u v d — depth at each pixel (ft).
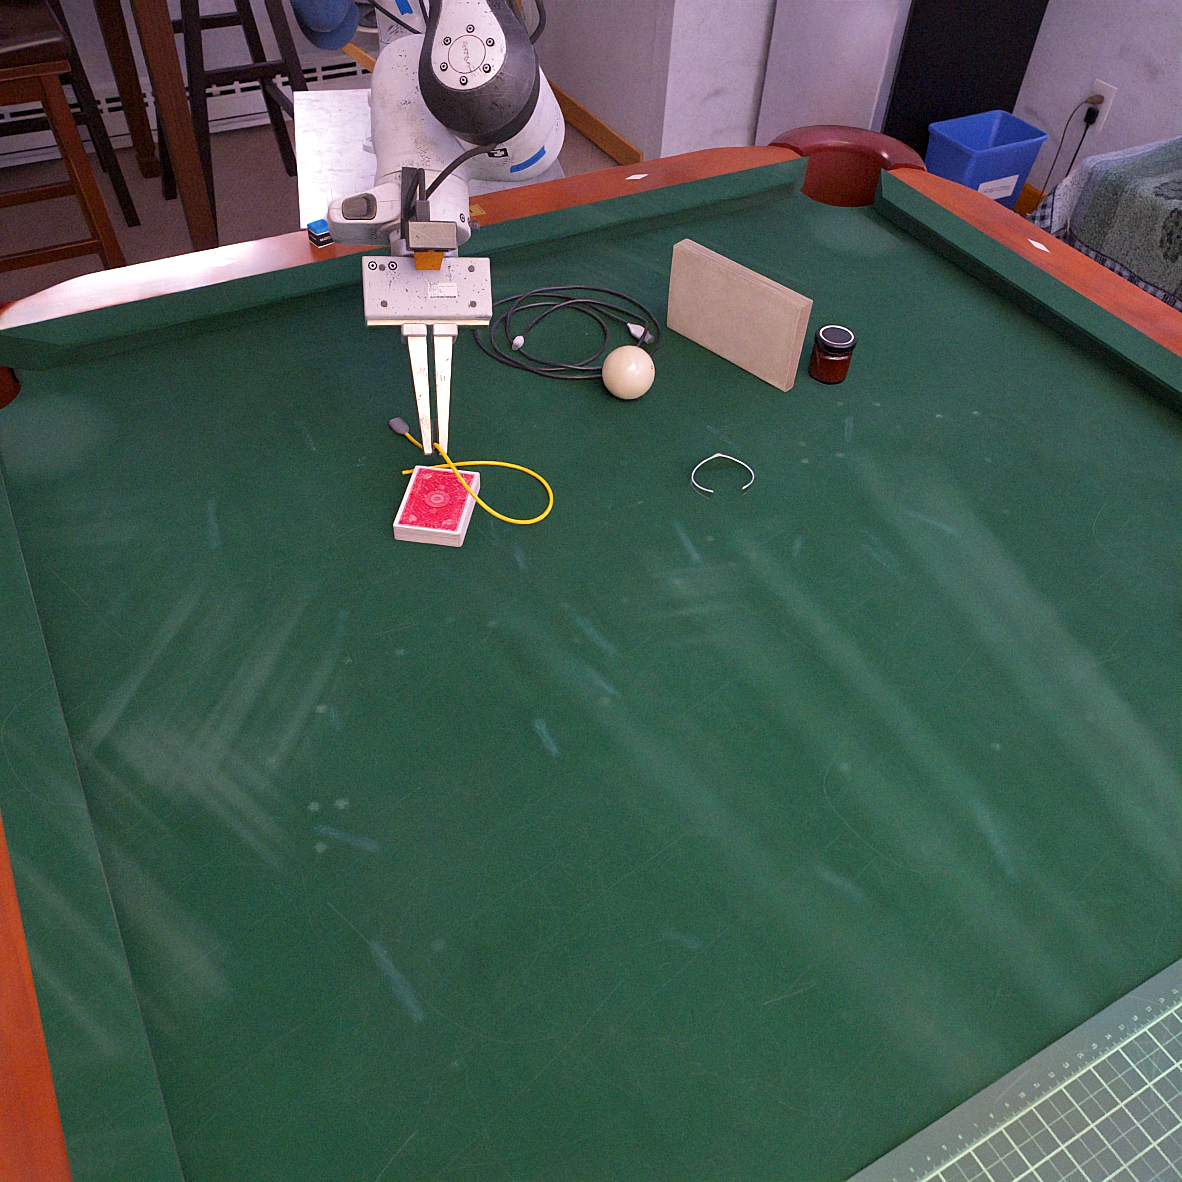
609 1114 2.085
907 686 2.882
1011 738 2.773
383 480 3.385
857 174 5.120
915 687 2.880
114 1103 1.934
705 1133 2.068
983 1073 2.171
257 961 2.270
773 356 3.757
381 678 2.823
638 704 2.799
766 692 2.846
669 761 2.677
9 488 3.284
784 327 3.650
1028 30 9.094
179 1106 2.062
